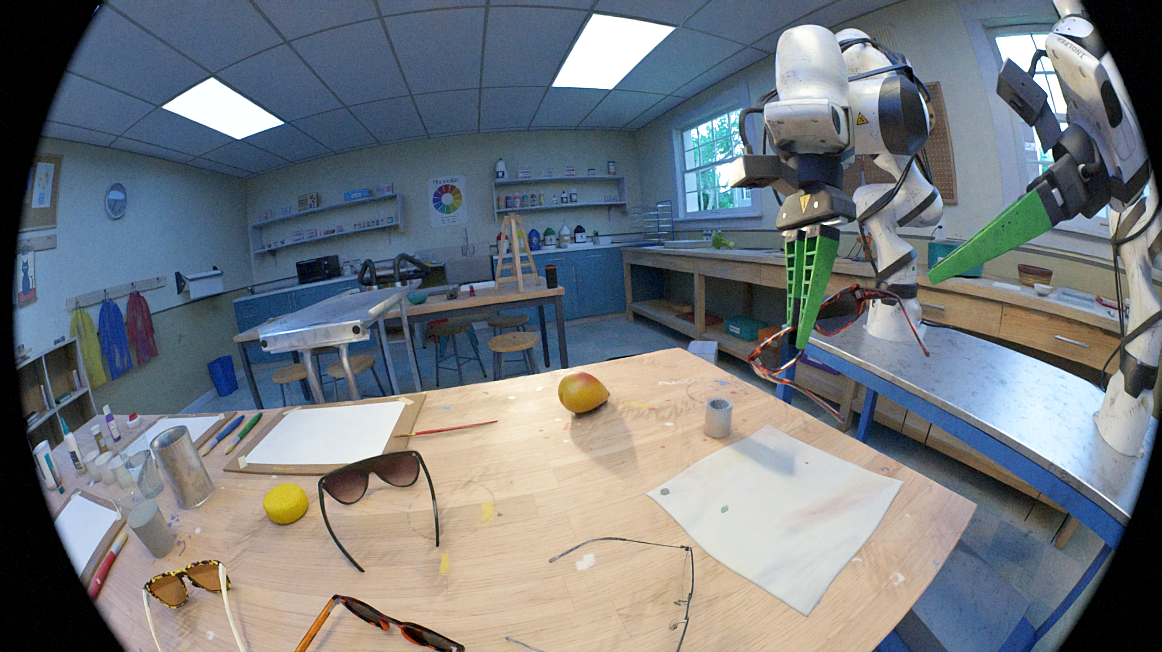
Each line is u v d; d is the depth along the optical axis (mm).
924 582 151
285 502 291
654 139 4022
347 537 291
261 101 1528
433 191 3821
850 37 364
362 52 1537
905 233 1457
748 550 272
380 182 3588
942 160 1097
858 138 306
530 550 306
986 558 426
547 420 582
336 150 3188
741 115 308
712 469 411
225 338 2496
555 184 4266
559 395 581
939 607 304
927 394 414
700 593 235
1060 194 60
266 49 1032
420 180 3745
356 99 2159
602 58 2258
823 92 257
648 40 1982
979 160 888
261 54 1048
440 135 3657
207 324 2189
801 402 1860
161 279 1471
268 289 3147
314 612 177
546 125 3911
